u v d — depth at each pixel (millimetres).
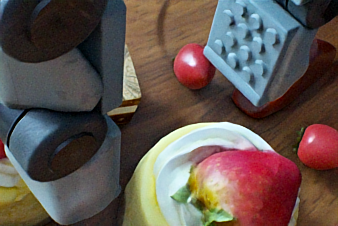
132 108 292
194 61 305
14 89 73
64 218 96
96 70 75
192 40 344
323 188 319
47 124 76
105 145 87
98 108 81
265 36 107
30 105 76
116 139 89
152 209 247
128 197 266
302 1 98
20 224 254
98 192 95
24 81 72
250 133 264
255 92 119
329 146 303
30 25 57
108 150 88
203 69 302
